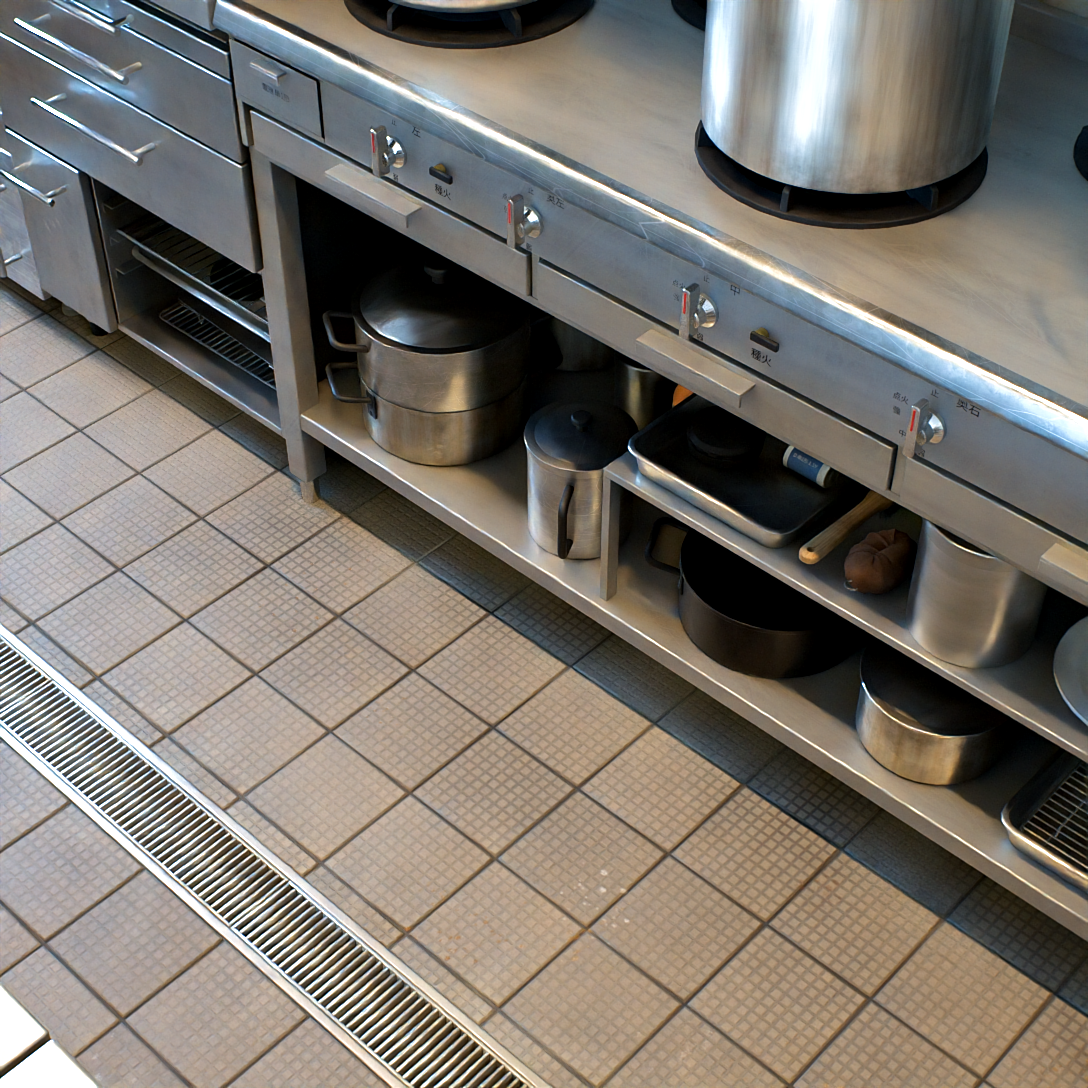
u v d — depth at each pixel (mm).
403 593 2536
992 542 1713
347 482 2713
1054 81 1986
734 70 1733
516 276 2022
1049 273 1711
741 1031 2017
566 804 2257
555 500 2264
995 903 2145
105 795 2268
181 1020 2028
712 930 2117
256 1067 1984
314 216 2445
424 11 2106
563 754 2317
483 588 2543
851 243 1750
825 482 2079
